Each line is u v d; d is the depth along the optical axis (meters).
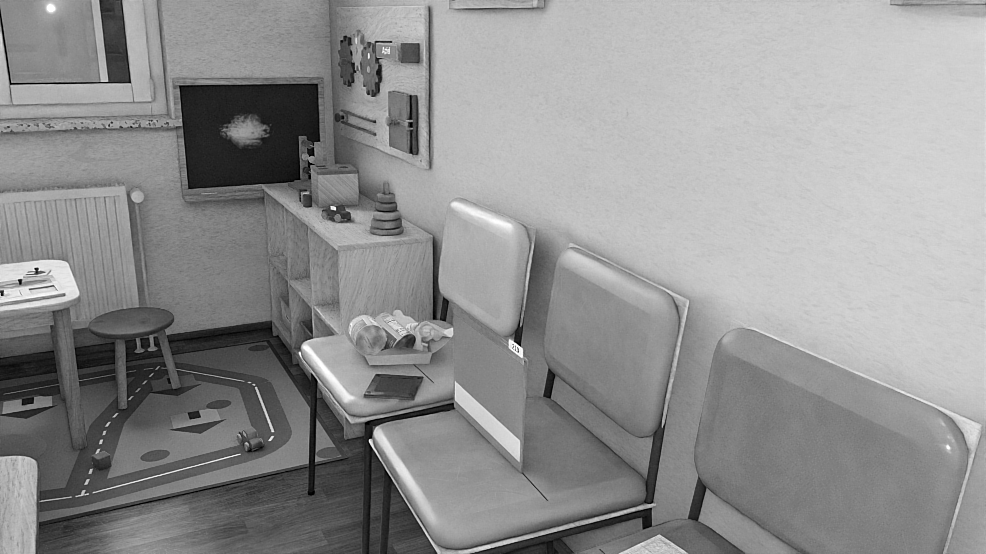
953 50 1.066
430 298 2.703
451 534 1.414
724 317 1.508
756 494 1.301
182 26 3.182
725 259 1.488
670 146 1.587
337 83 3.431
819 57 1.254
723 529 1.580
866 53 1.180
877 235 1.199
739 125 1.419
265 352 3.384
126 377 3.122
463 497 1.505
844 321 1.270
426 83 2.567
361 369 2.045
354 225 2.749
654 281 1.681
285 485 2.432
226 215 3.454
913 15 1.109
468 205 2.214
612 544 1.383
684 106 1.538
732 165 1.445
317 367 2.083
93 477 2.445
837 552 1.174
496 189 2.258
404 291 2.652
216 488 2.409
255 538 2.182
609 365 1.639
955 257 1.096
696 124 1.515
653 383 1.519
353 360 2.098
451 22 2.389
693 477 1.642
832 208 1.265
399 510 2.321
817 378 1.204
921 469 1.065
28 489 1.587
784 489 1.254
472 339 1.713
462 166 2.436
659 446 1.553
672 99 1.566
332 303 2.918
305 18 3.382
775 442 1.268
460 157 2.441
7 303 2.393
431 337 2.124
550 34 1.922
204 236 3.437
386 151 2.937
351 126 3.222
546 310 2.090
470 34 2.289
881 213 1.189
